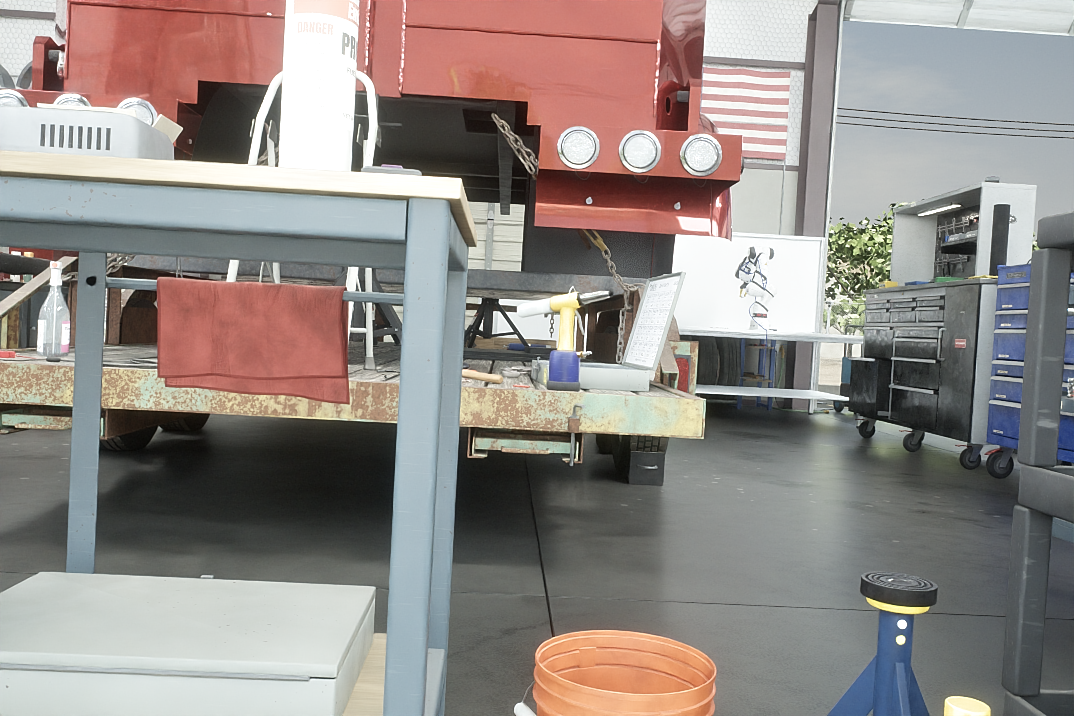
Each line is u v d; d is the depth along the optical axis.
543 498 3.703
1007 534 3.488
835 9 9.326
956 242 6.137
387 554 2.678
